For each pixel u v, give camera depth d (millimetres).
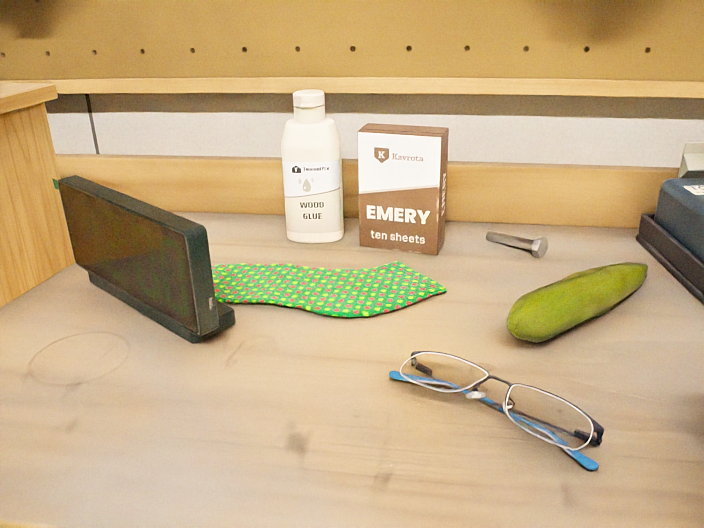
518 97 606
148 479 334
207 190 681
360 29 580
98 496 323
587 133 610
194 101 660
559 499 314
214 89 624
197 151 683
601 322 466
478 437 358
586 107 600
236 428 370
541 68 569
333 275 535
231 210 687
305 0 577
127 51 624
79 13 615
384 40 581
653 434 355
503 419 371
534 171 616
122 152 698
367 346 446
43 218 541
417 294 501
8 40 638
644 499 312
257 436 363
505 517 305
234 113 658
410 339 452
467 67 579
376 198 574
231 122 663
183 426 372
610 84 563
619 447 346
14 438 365
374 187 570
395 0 565
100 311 500
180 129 676
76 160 691
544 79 571
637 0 533
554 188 620
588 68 563
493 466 337
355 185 652
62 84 647
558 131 614
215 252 597
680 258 517
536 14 551
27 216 524
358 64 594
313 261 574
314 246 604
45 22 624
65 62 638
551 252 579
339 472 336
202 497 322
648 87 559
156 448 355
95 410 387
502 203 635
